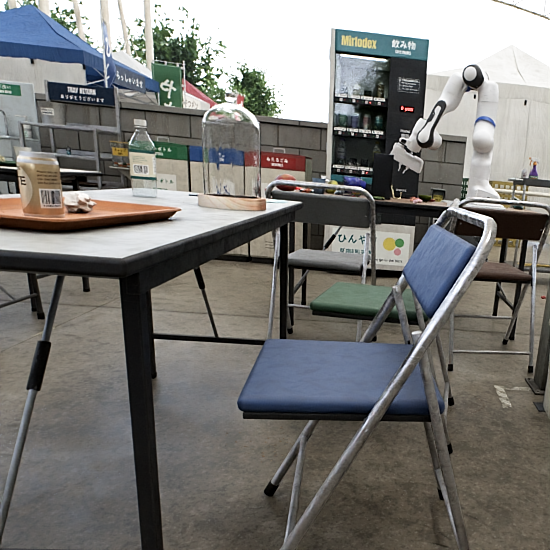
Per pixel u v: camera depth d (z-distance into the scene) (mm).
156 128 4991
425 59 4092
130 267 654
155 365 2086
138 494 860
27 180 800
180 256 868
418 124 3014
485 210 2342
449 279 877
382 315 1301
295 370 1055
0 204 961
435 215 2807
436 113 2899
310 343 1227
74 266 635
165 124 4987
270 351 1149
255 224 1291
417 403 964
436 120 2904
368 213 2275
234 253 4668
